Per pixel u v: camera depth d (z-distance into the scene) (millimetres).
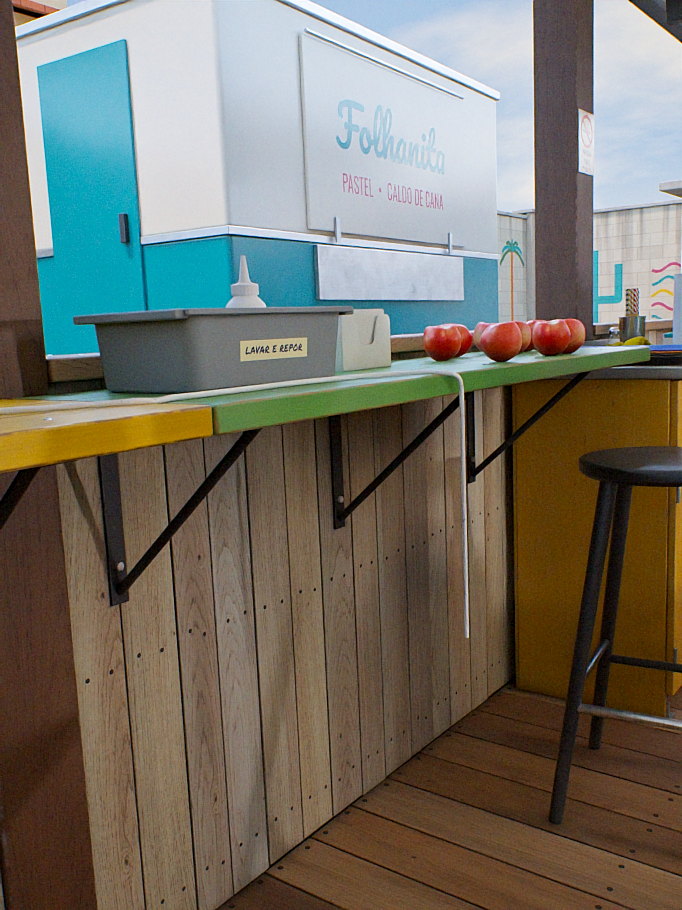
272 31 4407
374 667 1910
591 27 2637
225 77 4138
